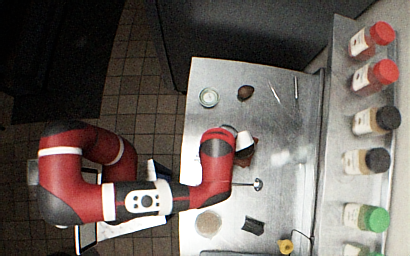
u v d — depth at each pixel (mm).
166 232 1936
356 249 680
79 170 458
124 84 1533
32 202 1472
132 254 1876
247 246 1269
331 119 648
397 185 704
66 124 404
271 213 1270
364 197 736
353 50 585
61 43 1216
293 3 710
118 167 749
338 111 649
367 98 666
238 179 1178
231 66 1029
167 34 867
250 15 787
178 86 1508
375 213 602
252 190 1212
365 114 601
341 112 652
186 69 1259
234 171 1163
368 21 732
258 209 1244
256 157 1180
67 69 1312
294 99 1166
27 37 934
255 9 748
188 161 1083
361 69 581
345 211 696
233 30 894
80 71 1361
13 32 978
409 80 608
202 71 994
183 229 1147
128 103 1587
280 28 884
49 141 380
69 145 414
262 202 1242
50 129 375
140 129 1676
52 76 1276
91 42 1318
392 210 730
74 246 1573
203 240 1190
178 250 2001
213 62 997
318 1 689
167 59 1113
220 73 1023
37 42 987
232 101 1077
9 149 1283
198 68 984
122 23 1364
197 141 1074
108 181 753
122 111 1588
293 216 1310
